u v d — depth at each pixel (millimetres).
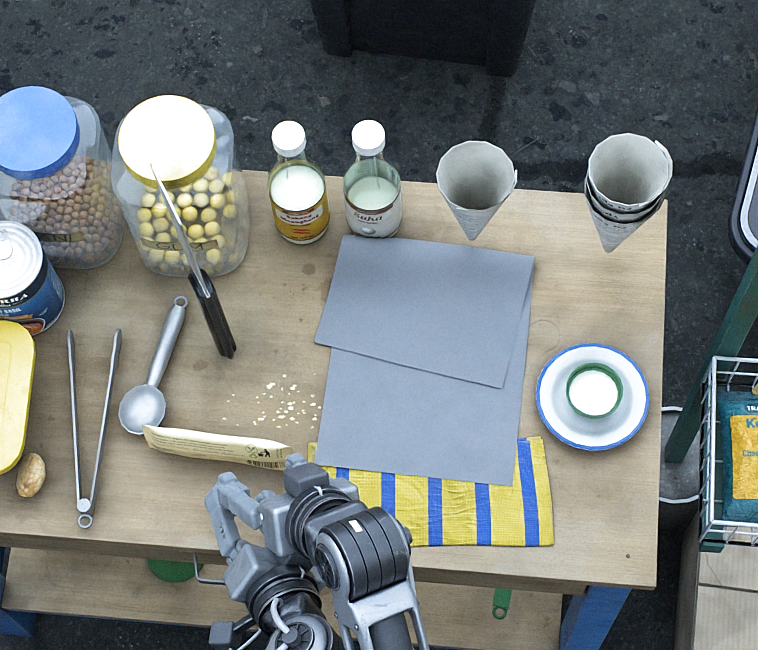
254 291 1803
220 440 1679
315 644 1455
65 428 1751
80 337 1789
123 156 1626
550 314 1782
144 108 1645
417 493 1710
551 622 2199
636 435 1729
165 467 1732
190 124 1636
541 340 1772
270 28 2782
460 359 1764
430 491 1711
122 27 2792
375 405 1749
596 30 2761
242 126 2715
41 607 2227
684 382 2528
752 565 2221
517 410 1742
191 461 1733
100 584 2237
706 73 2725
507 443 1726
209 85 2745
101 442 1724
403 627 1416
